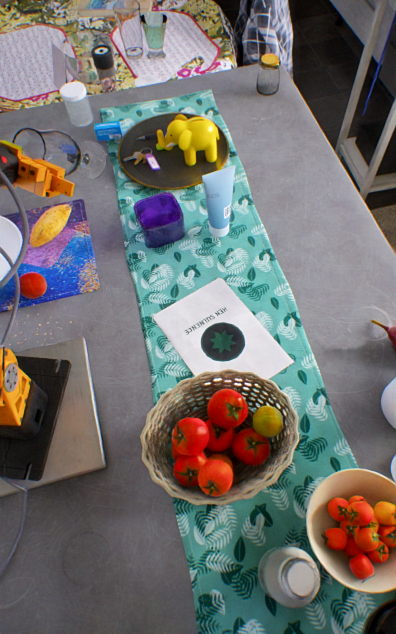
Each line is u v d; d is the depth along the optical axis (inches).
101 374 31.86
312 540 24.87
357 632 24.14
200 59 59.23
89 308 34.52
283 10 58.34
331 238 36.92
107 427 30.02
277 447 27.84
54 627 24.76
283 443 27.05
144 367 32.00
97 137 43.12
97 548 26.56
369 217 37.84
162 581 25.63
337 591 25.07
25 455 28.29
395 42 89.01
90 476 28.54
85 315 34.23
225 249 36.72
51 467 28.26
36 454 28.30
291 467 28.34
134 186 40.46
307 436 29.23
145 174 40.85
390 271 35.17
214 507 27.38
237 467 28.25
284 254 36.31
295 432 26.26
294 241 36.91
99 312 34.31
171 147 40.04
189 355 32.23
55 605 25.25
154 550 26.40
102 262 36.57
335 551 25.49
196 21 63.68
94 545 26.64
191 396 29.12
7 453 28.39
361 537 24.35
